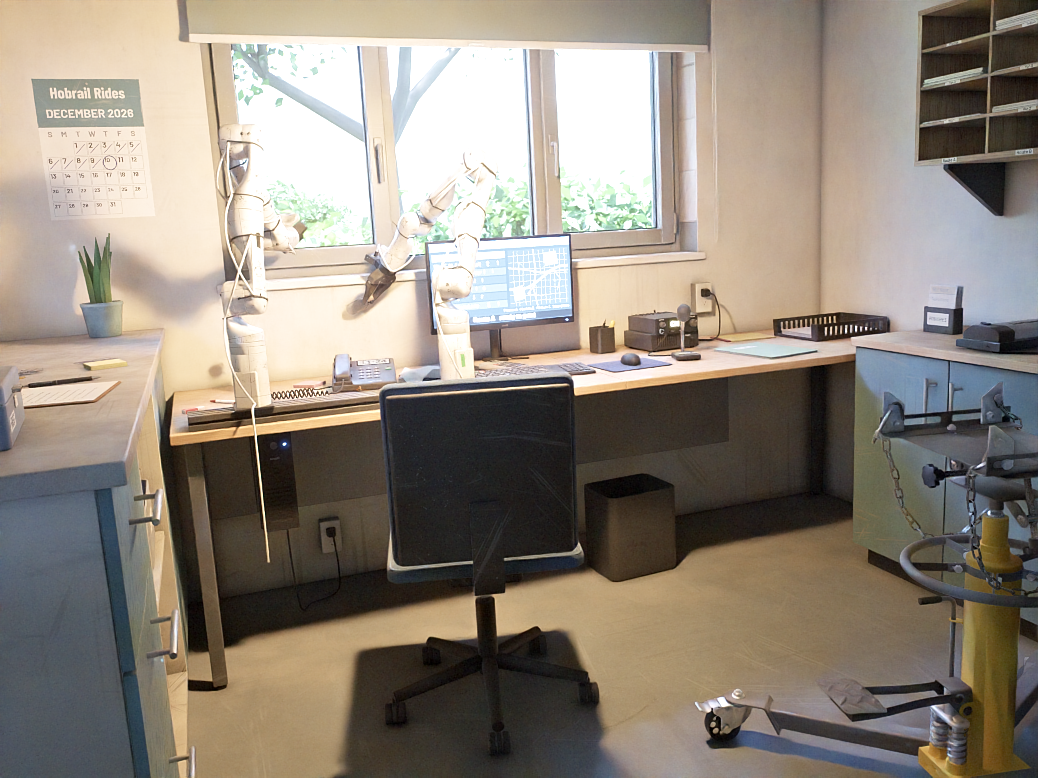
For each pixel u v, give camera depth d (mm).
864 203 3438
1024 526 1612
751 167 3533
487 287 3012
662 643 2561
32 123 2649
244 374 2289
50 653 1135
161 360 2873
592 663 2466
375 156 3110
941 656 2404
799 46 3527
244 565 3064
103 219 2753
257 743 2161
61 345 2494
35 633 1125
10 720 1130
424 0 2951
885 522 2875
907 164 3214
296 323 3005
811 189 3647
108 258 2640
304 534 3122
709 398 3556
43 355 2278
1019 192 2796
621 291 3413
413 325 3147
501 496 1954
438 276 2407
